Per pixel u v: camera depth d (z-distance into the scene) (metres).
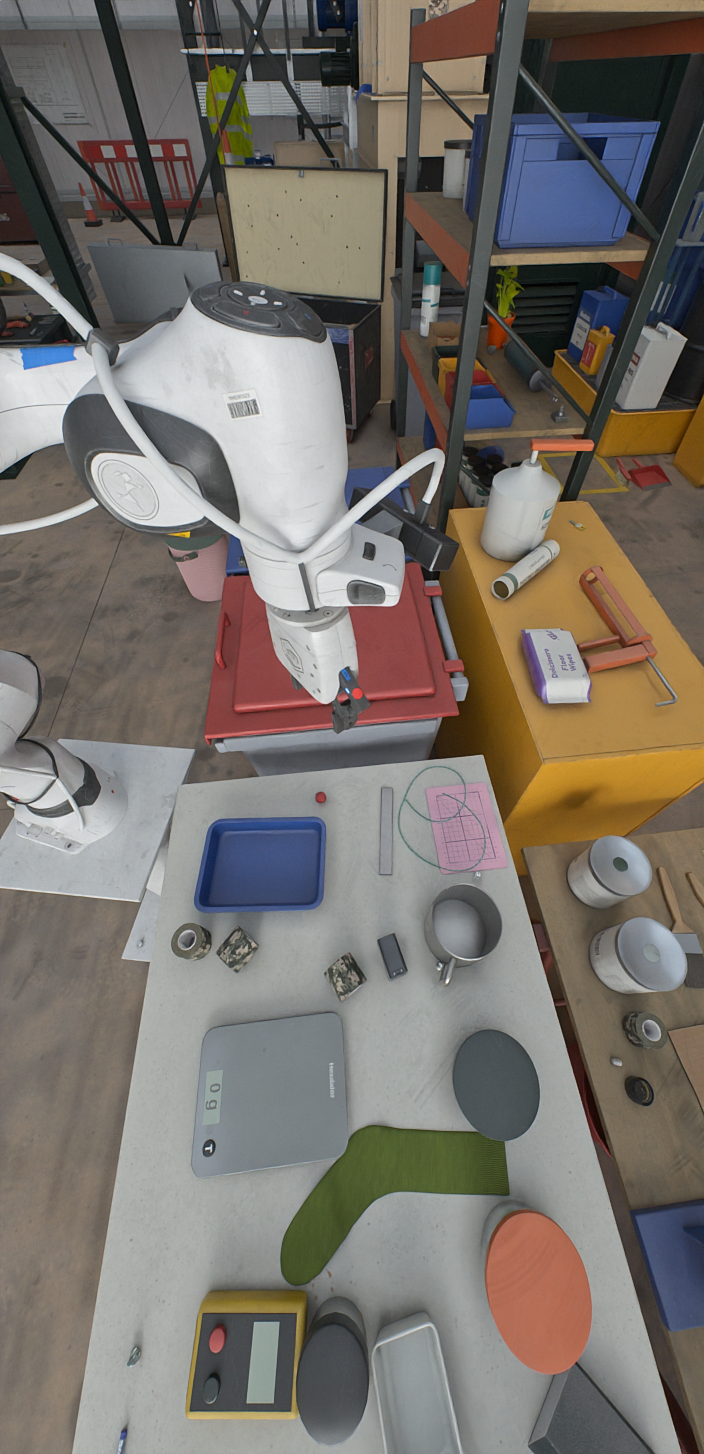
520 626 1.053
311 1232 0.568
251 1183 0.596
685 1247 0.628
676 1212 0.647
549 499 1.055
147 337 0.289
